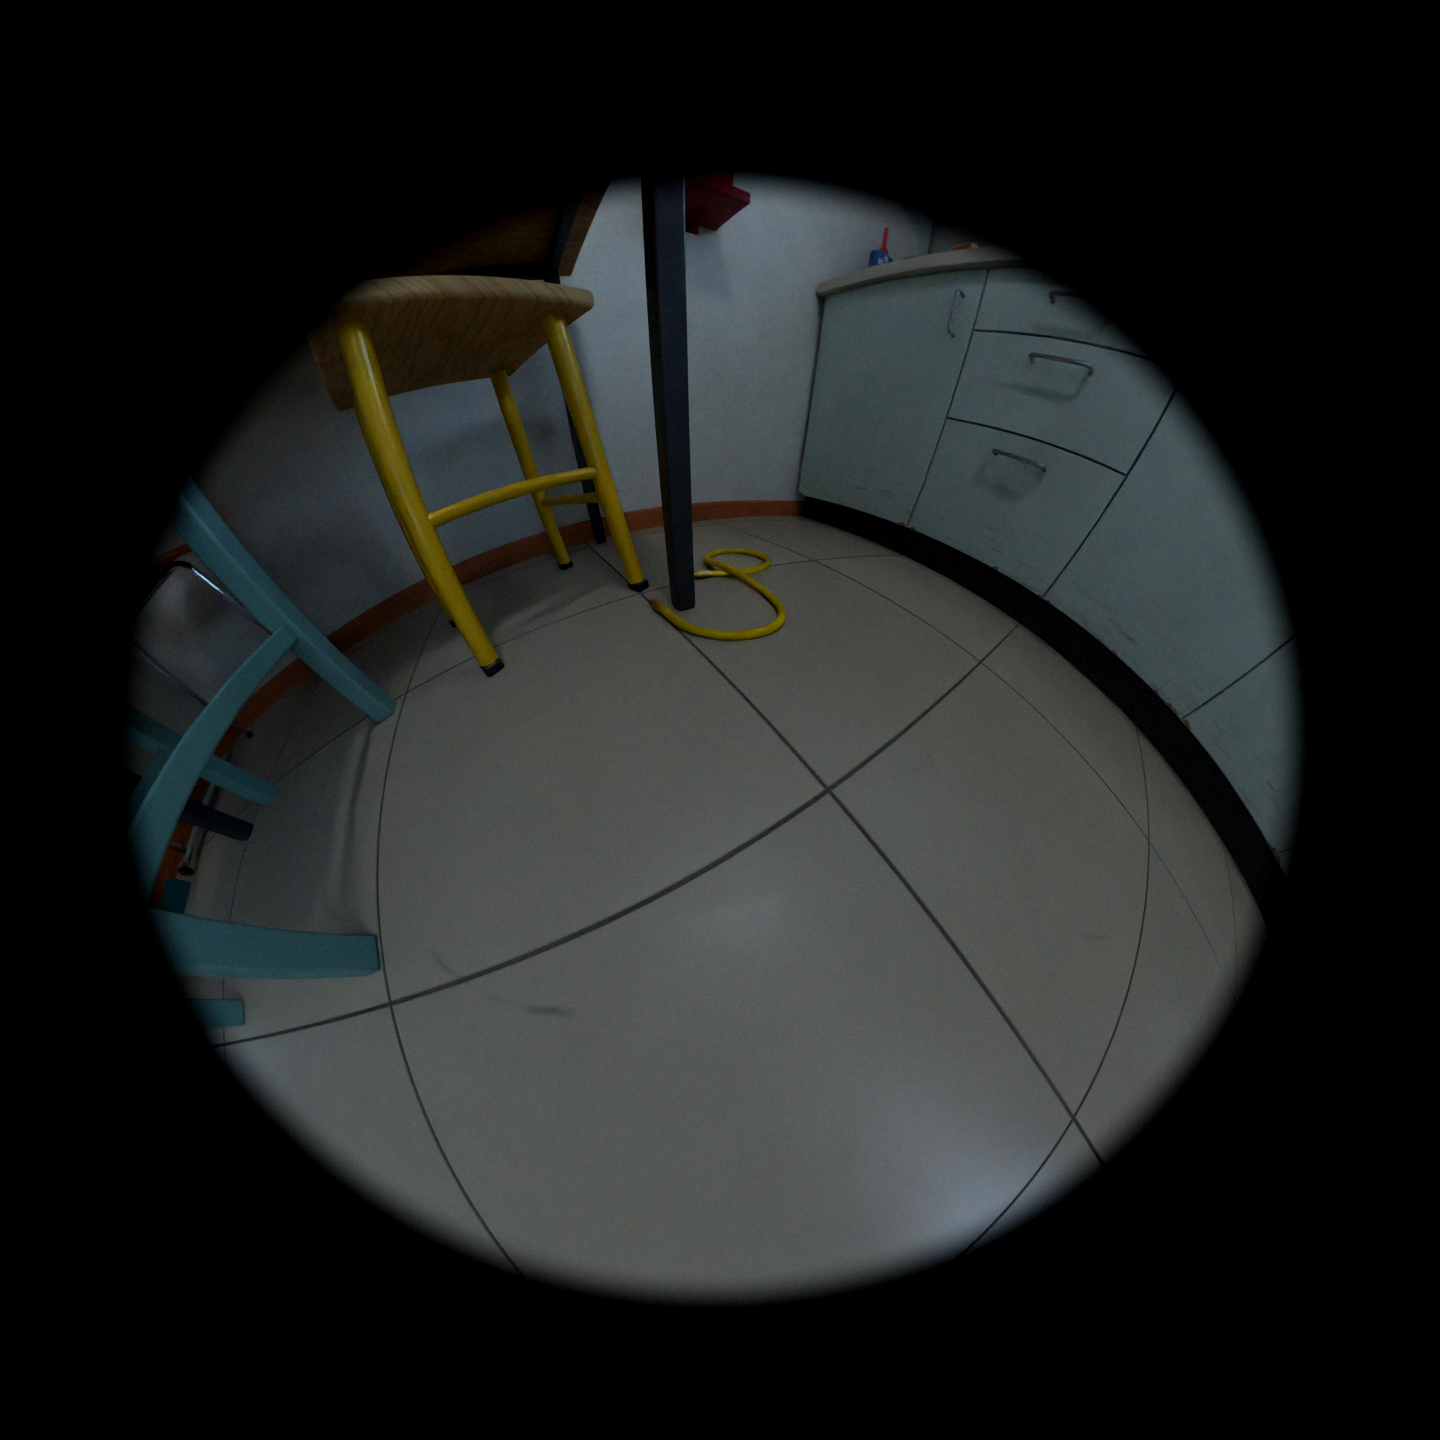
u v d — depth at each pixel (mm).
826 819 208
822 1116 79
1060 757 239
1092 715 296
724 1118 83
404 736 251
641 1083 96
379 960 111
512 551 583
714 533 685
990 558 458
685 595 369
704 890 177
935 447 390
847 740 253
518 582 515
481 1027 103
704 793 222
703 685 294
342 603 364
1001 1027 92
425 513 152
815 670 313
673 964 147
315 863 141
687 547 308
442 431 263
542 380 284
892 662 331
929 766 235
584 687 294
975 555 488
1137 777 209
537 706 277
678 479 231
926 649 358
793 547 621
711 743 250
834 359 372
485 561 557
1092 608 295
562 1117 74
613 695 286
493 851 184
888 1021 115
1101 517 189
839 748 248
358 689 217
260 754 216
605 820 206
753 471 728
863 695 291
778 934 159
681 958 149
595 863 186
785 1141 70
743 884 180
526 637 363
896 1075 90
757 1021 124
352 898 134
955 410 286
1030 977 109
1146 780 203
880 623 394
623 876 181
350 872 147
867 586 487
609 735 255
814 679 303
